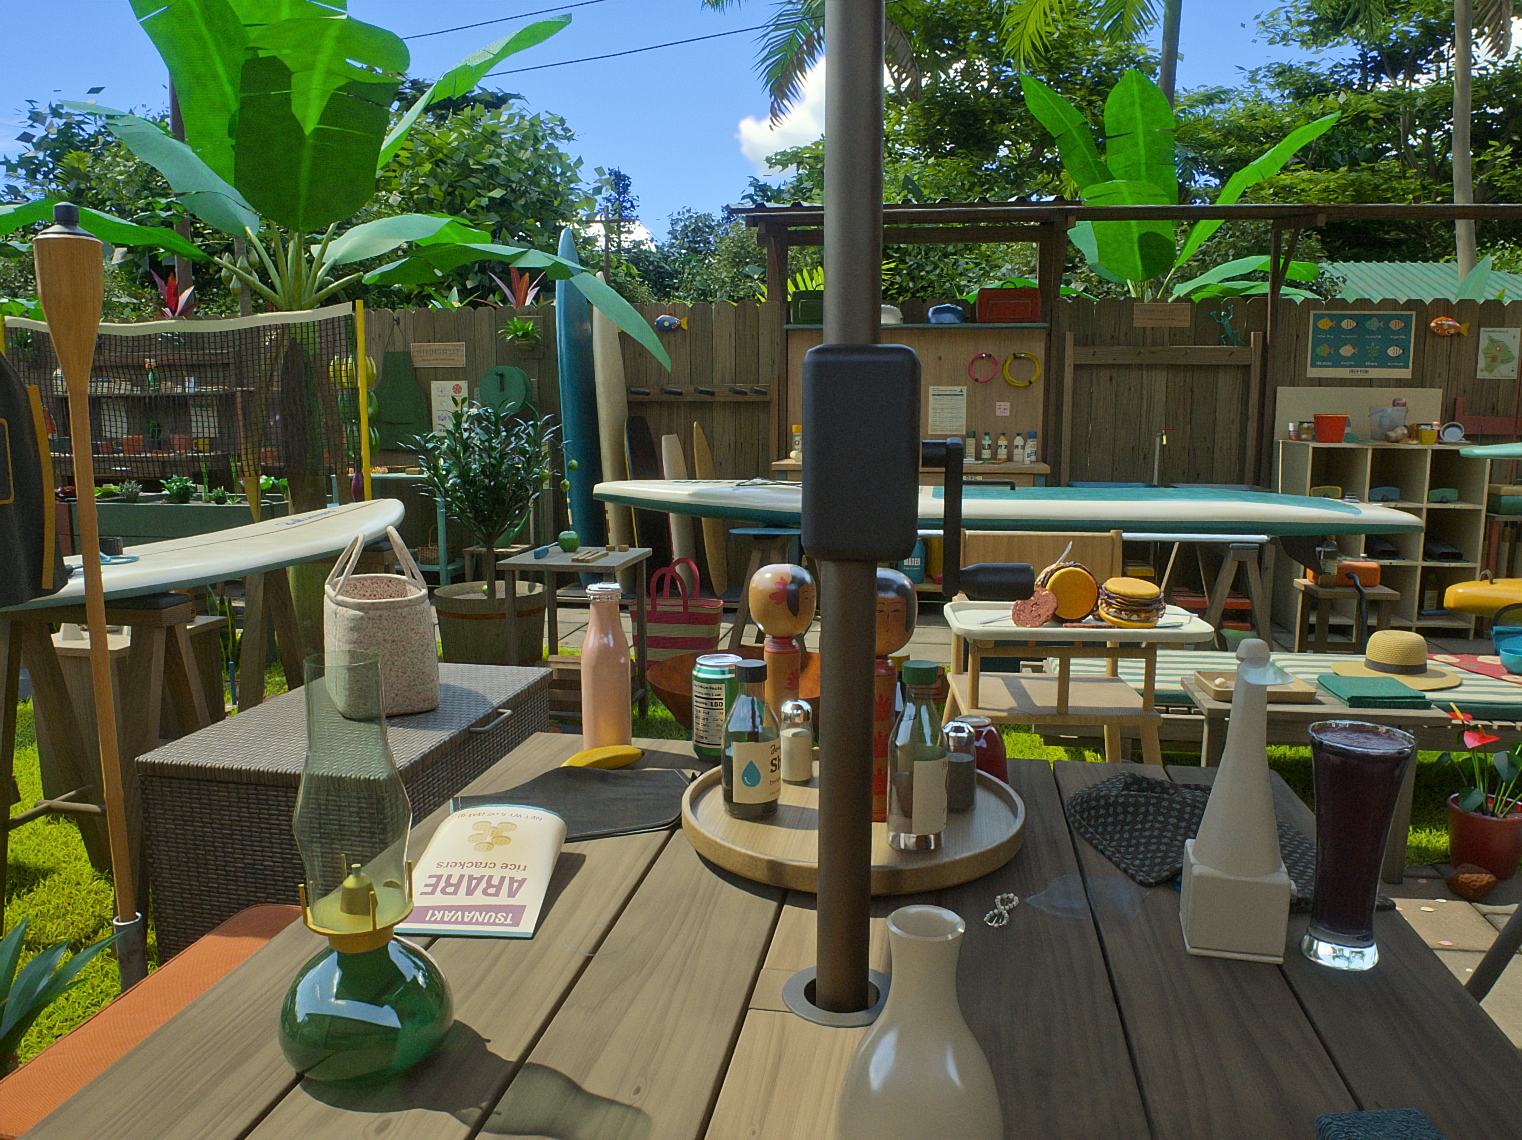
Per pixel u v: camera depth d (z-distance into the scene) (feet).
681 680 11.482
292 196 12.329
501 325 22.302
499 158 126.601
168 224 100.268
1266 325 19.787
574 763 4.017
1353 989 2.549
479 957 2.730
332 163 12.119
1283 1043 2.333
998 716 6.825
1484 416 19.220
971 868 3.063
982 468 19.082
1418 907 8.217
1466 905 8.227
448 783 6.930
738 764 3.403
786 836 3.301
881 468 2.257
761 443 21.746
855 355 2.238
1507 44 57.084
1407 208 16.889
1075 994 2.555
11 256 16.151
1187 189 131.163
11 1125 3.227
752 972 2.670
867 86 2.197
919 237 20.677
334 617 7.233
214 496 16.028
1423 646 10.320
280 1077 2.211
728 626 19.165
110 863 8.699
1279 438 19.947
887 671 3.378
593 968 2.682
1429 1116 2.065
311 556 9.158
